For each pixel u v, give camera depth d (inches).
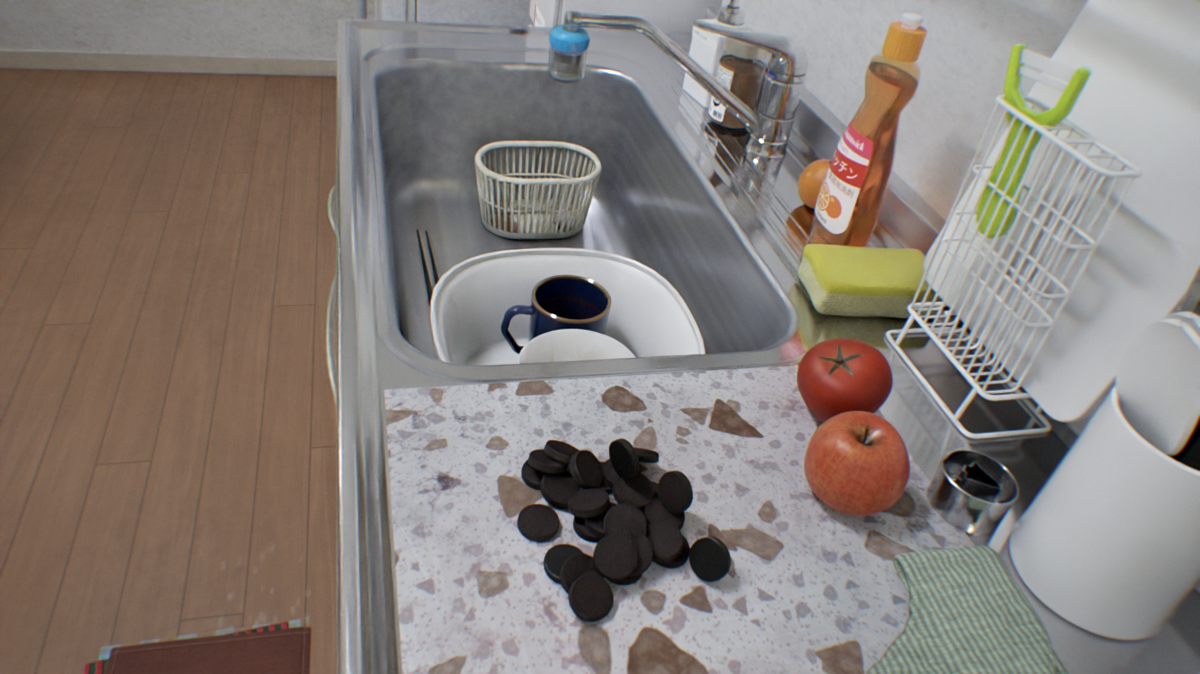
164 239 82.37
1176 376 17.20
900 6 33.67
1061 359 23.36
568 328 33.41
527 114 45.79
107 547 54.55
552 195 48.07
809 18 40.44
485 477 21.23
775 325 30.05
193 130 100.74
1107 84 23.13
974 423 25.21
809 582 19.84
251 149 98.71
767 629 18.69
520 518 20.06
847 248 29.90
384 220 30.65
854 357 23.33
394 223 43.04
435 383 23.82
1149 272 21.37
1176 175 21.05
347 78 39.37
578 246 44.62
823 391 23.14
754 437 23.55
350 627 17.38
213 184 91.54
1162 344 17.50
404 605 18.10
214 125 102.37
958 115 30.68
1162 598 18.70
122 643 49.57
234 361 69.84
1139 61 22.35
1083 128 23.65
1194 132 20.77
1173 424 17.17
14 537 54.30
